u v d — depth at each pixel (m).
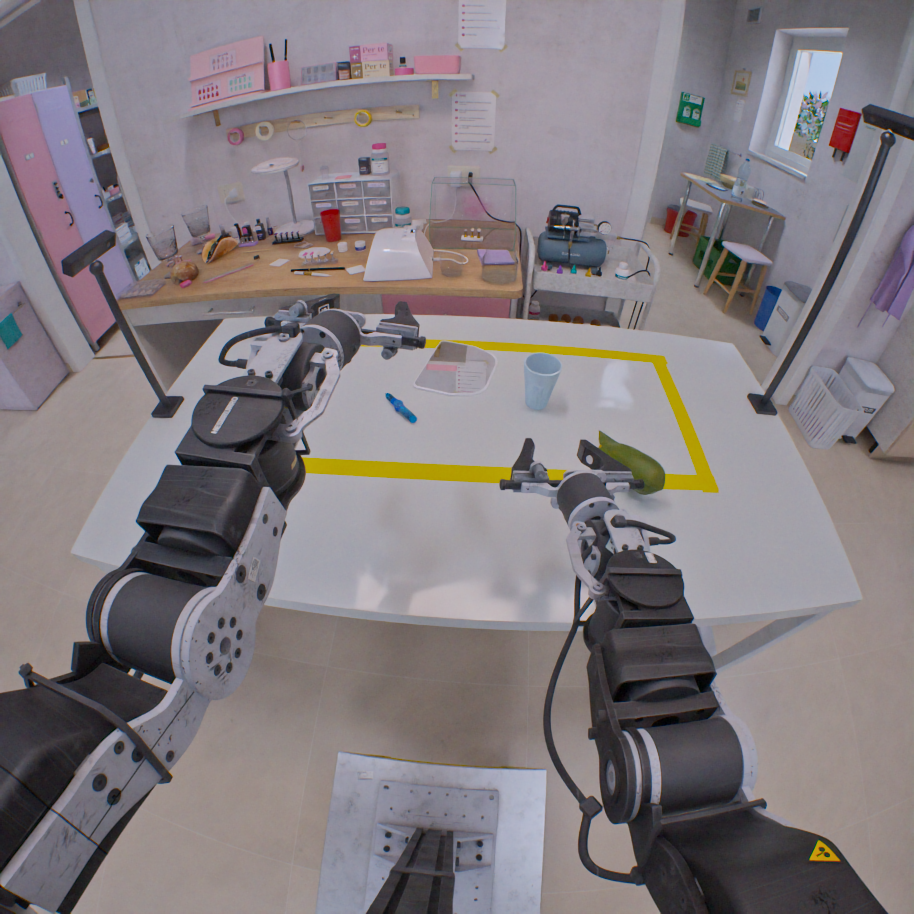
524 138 1.200
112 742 0.107
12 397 1.809
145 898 0.575
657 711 0.215
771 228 2.418
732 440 0.746
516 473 0.467
